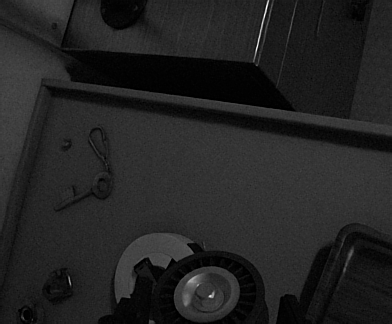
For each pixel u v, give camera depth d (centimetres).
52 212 56.5
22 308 54.1
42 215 57.3
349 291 37.4
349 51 97.6
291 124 42.5
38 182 58.8
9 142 56.7
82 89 55.2
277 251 41.5
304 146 42.1
